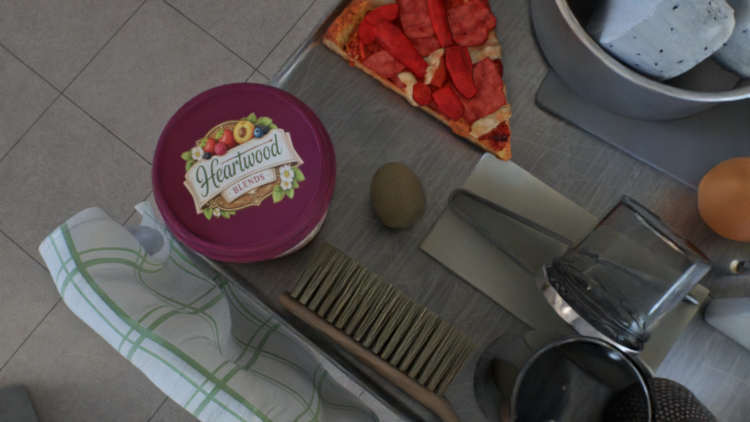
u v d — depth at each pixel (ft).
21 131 4.432
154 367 1.064
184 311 1.218
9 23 4.582
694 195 1.515
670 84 1.544
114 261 1.161
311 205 1.121
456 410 1.419
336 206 1.503
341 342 1.346
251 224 1.124
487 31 1.520
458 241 1.475
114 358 4.152
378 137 1.535
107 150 4.412
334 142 1.532
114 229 1.182
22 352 4.154
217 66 4.533
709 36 1.178
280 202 1.132
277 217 1.127
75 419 4.079
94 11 4.604
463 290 1.469
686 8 1.153
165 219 1.141
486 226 1.482
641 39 1.221
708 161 1.517
